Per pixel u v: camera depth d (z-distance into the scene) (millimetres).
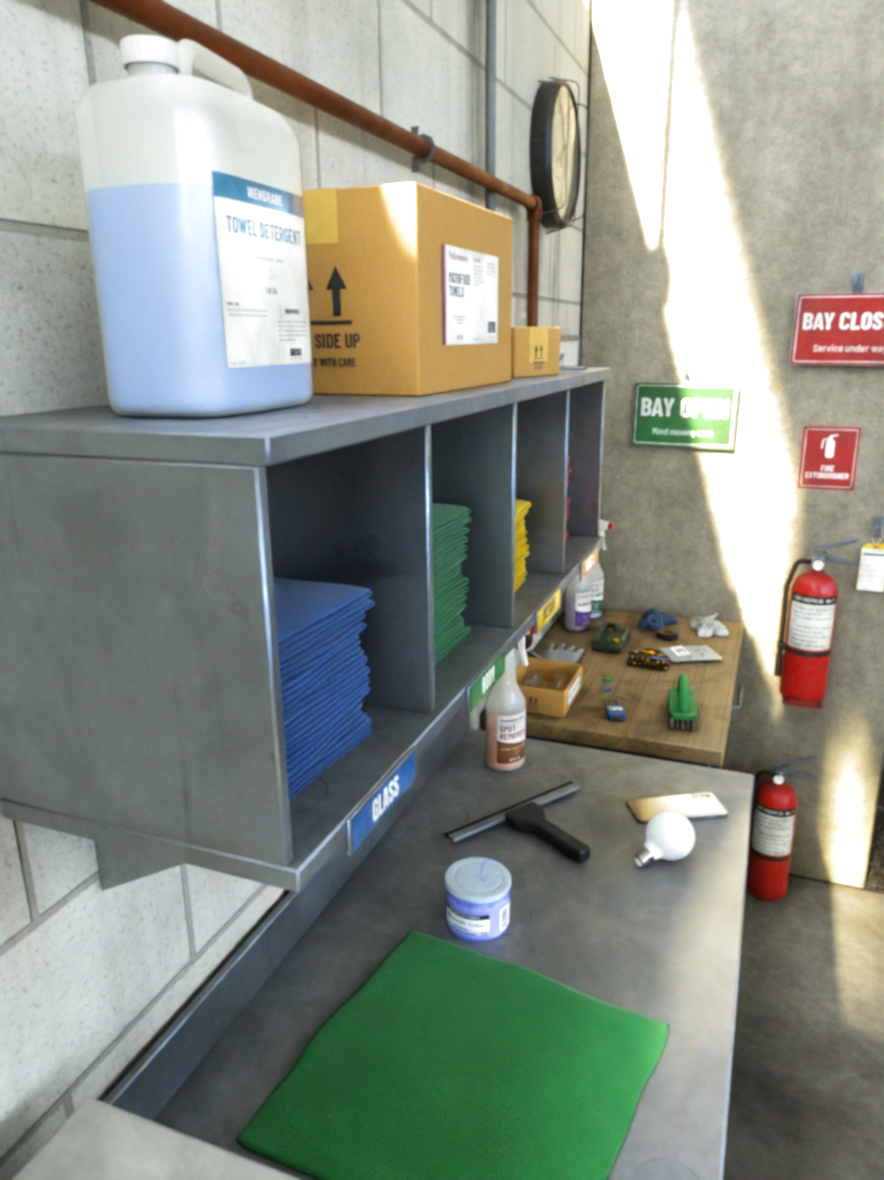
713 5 2244
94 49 754
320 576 890
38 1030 804
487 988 1129
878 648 2530
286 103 1037
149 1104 938
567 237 2354
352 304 860
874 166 2211
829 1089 2027
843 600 2529
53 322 741
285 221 695
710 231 2392
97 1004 876
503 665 1072
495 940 1225
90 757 675
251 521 557
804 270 2333
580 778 1670
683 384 2504
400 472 823
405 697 892
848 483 2436
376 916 1279
